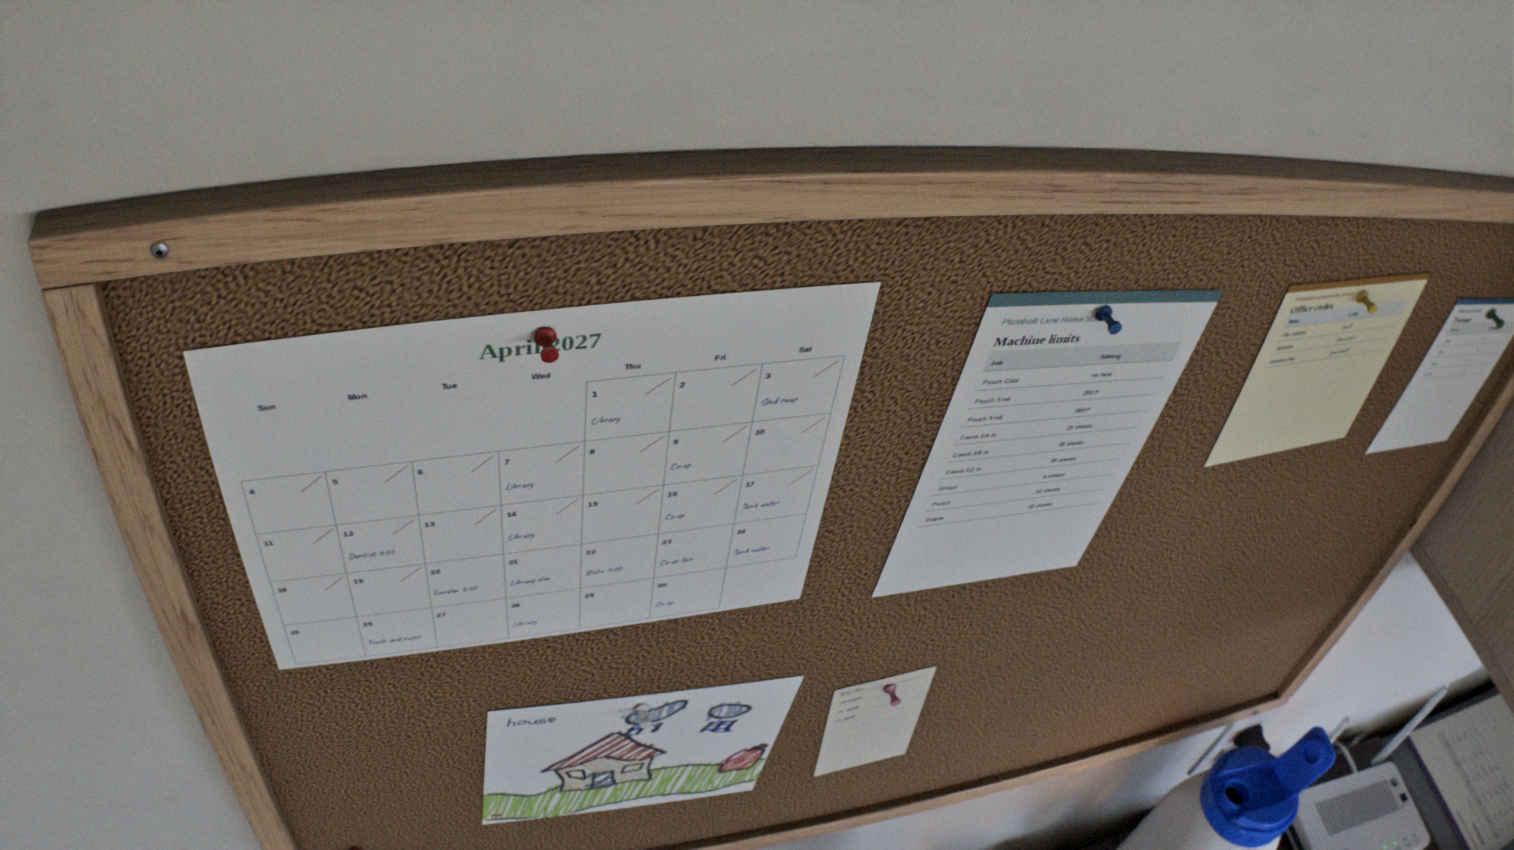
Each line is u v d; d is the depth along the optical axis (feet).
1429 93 1.605
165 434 1.400
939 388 1.744
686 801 2.537
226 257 1.212
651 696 2.156
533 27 1.194
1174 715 3.053
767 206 1.376
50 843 2.124
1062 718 2.798
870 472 1.845
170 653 1.669
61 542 1.524
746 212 1.375
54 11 0.996
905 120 1.415
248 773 1.968
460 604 1.807
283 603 1.694
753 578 1.963
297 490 1.535
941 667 2.393
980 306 1.640
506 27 1.185
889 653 2.285
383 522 1.627
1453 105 1.640
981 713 2.624
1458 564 2.660
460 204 1.257
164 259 1.187
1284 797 2.885
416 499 1.611
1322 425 2.158
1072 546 2.186
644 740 2.274
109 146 1.131
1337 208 1.651
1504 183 1.786
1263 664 3.008
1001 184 1.445
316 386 1.416
